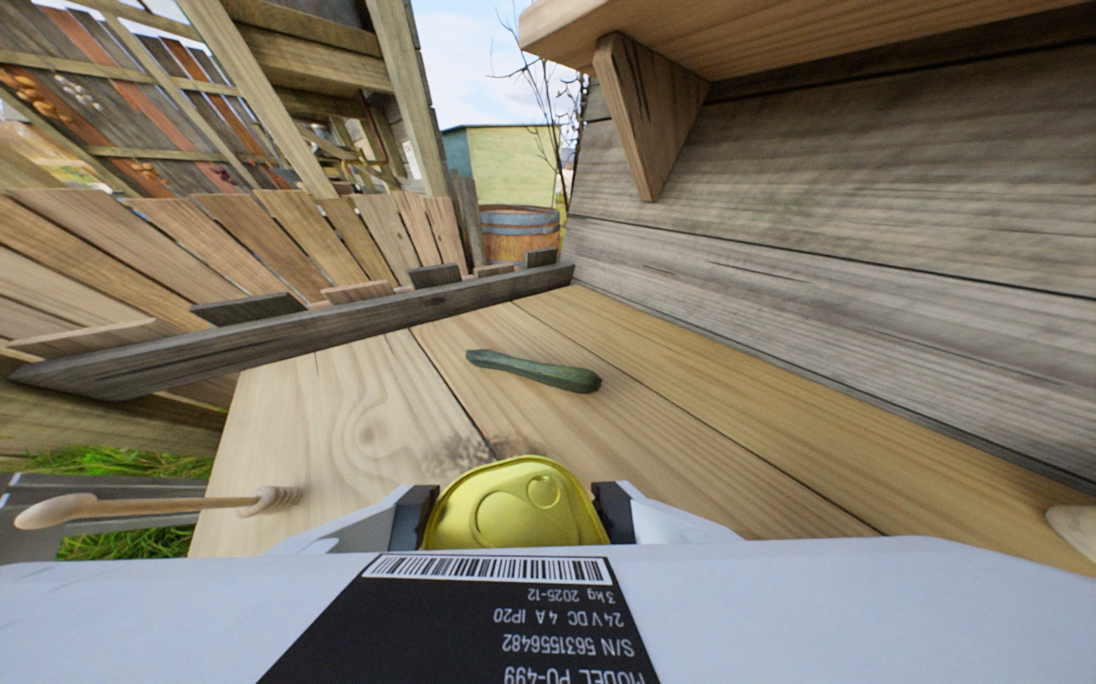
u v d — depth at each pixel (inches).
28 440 28.97
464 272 46.19
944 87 5.66
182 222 23.09
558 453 7.33
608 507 2.74
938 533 5.93
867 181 7.09
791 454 7.56
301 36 21.02
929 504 6.48
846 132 6.93
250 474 6.53
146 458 31.45
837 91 6.71
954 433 8.32
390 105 34.44
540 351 11.65
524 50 6.73
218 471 6.56
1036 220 5.65
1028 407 7.01
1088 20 4.43
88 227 20.53
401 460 6.99
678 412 8.81
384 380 9.66
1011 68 5.08
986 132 5.57
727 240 10.58
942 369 7.84
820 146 7.39
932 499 6.59
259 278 29.55
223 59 18.68
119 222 21.18
